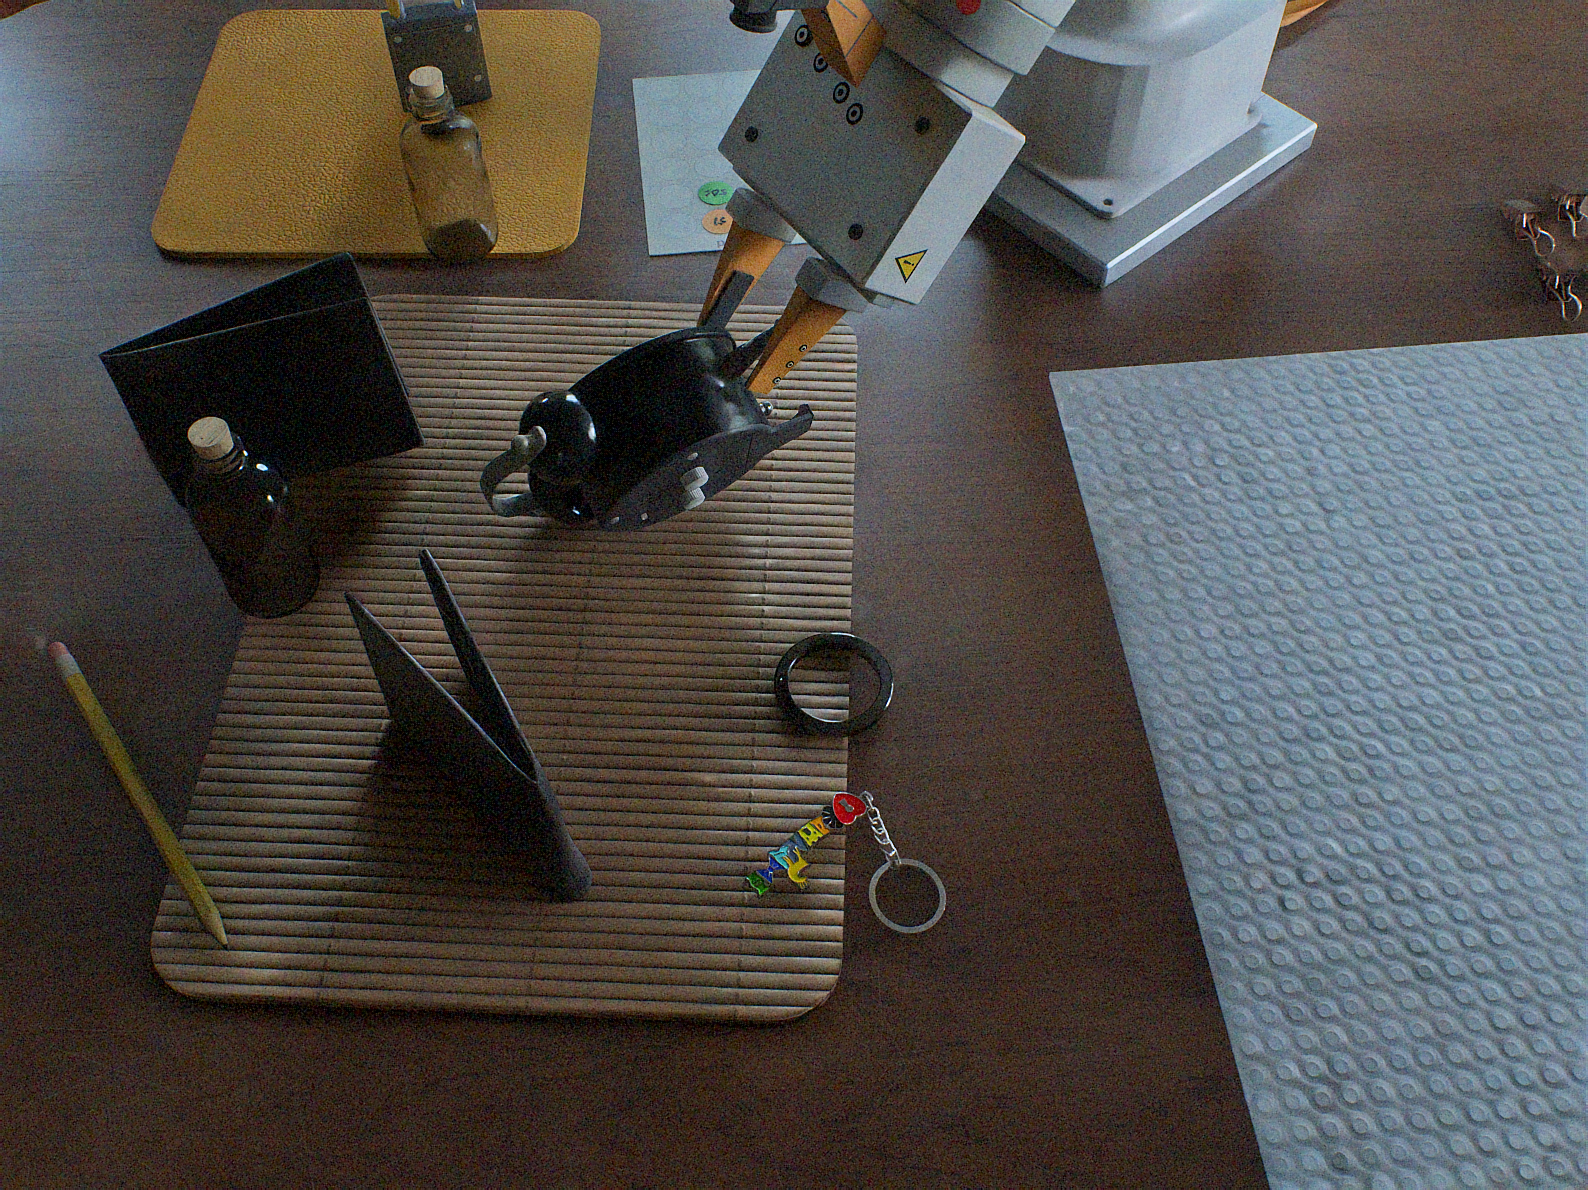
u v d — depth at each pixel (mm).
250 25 917
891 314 783
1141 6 753
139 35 918
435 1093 552
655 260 806
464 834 607
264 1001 569
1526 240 817
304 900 591
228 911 588
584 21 921
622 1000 568
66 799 620
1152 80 763
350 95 879
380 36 911
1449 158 856
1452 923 592
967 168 570
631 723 637
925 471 723
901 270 587
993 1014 570
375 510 702
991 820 617
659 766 626
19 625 670
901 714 645
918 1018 569
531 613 669
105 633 667
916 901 596
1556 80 898
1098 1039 565
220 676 655
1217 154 832
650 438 623
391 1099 551
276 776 622
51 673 655
